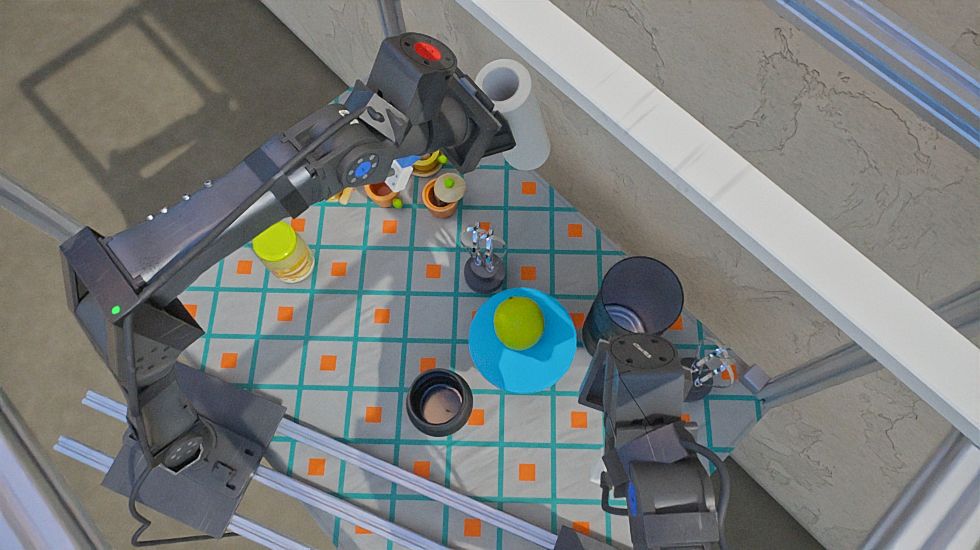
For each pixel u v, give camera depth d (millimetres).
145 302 514
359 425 937
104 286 506
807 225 362
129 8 2114
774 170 784
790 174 767
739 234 369
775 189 370
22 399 1682
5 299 1775
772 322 1028
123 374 565
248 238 578
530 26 410
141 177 1902
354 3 1482
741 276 1006
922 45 424
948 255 670
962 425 334
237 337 982
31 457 355
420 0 1210
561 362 886
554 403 946
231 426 911
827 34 450
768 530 1567
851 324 347
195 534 1569
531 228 1042
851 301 347
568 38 407
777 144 750
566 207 1054
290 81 2015
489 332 901
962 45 516
